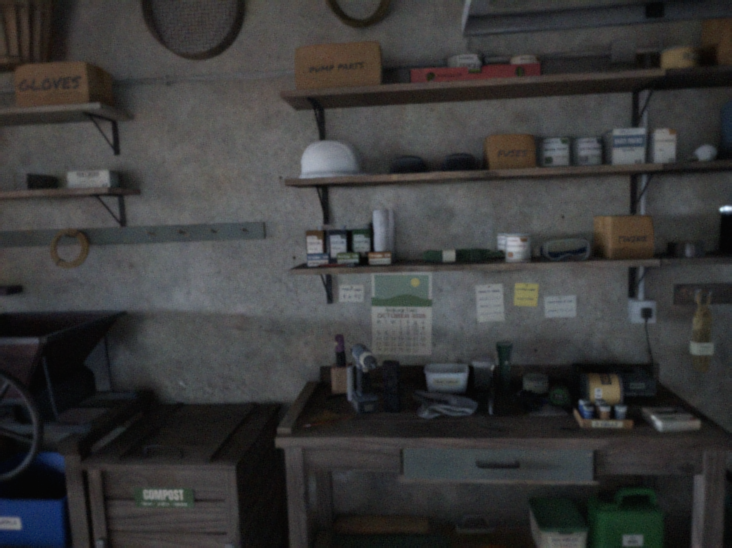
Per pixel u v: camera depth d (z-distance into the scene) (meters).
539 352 2.124
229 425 1.997
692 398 2.090
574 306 2.088
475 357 2.065
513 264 1.846
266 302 2.203
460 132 2.051
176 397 2.290
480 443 1.626
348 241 2.098
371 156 2.093
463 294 2.124
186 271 2.219
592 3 1.954
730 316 2.040
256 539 1.914
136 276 2.242
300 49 1.838
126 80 2.122
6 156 2.232
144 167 2.183
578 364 1.994
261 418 2.055
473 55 1.853
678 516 2.151
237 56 2.095
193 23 2.095
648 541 1.910
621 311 2.075
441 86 1.798
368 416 1.829
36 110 1.948
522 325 2.117
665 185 2.006
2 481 1.754
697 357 1.991
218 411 2.146
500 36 1.997
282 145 2.120
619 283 2.064
